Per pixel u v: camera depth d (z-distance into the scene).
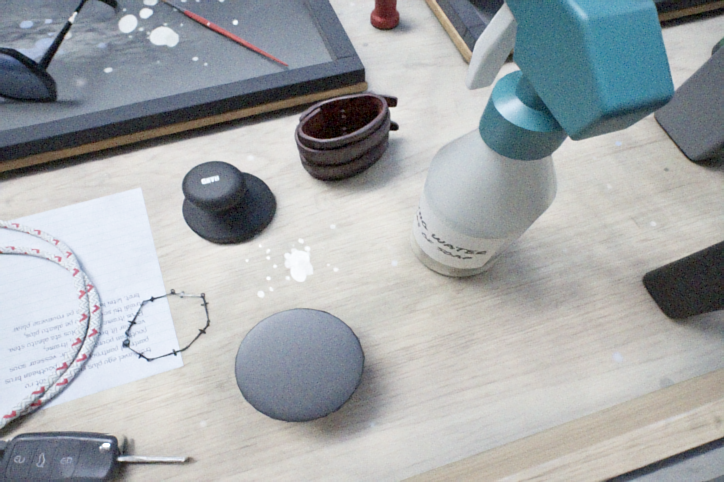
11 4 0.437
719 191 0.380
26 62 0.341
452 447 0.292
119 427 0.293
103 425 0.294
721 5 0.468
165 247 0.349
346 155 0.337
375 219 0.363
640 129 0.407
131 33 0.423
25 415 0.296
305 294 0.335
